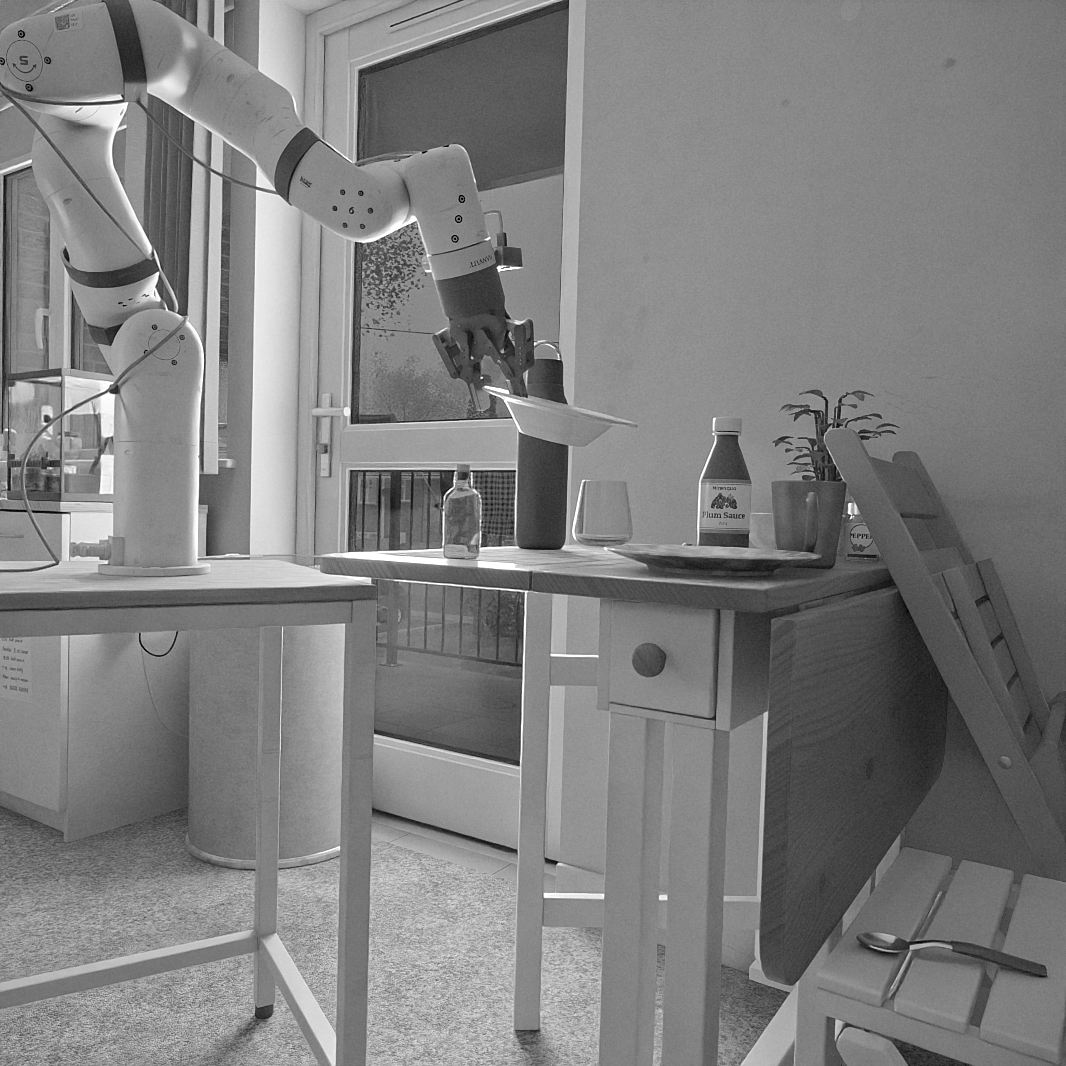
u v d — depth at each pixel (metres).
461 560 0.934
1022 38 1.298
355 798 0.991
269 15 2.237
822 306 1.462
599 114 1.687
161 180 2.212
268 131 0.936
